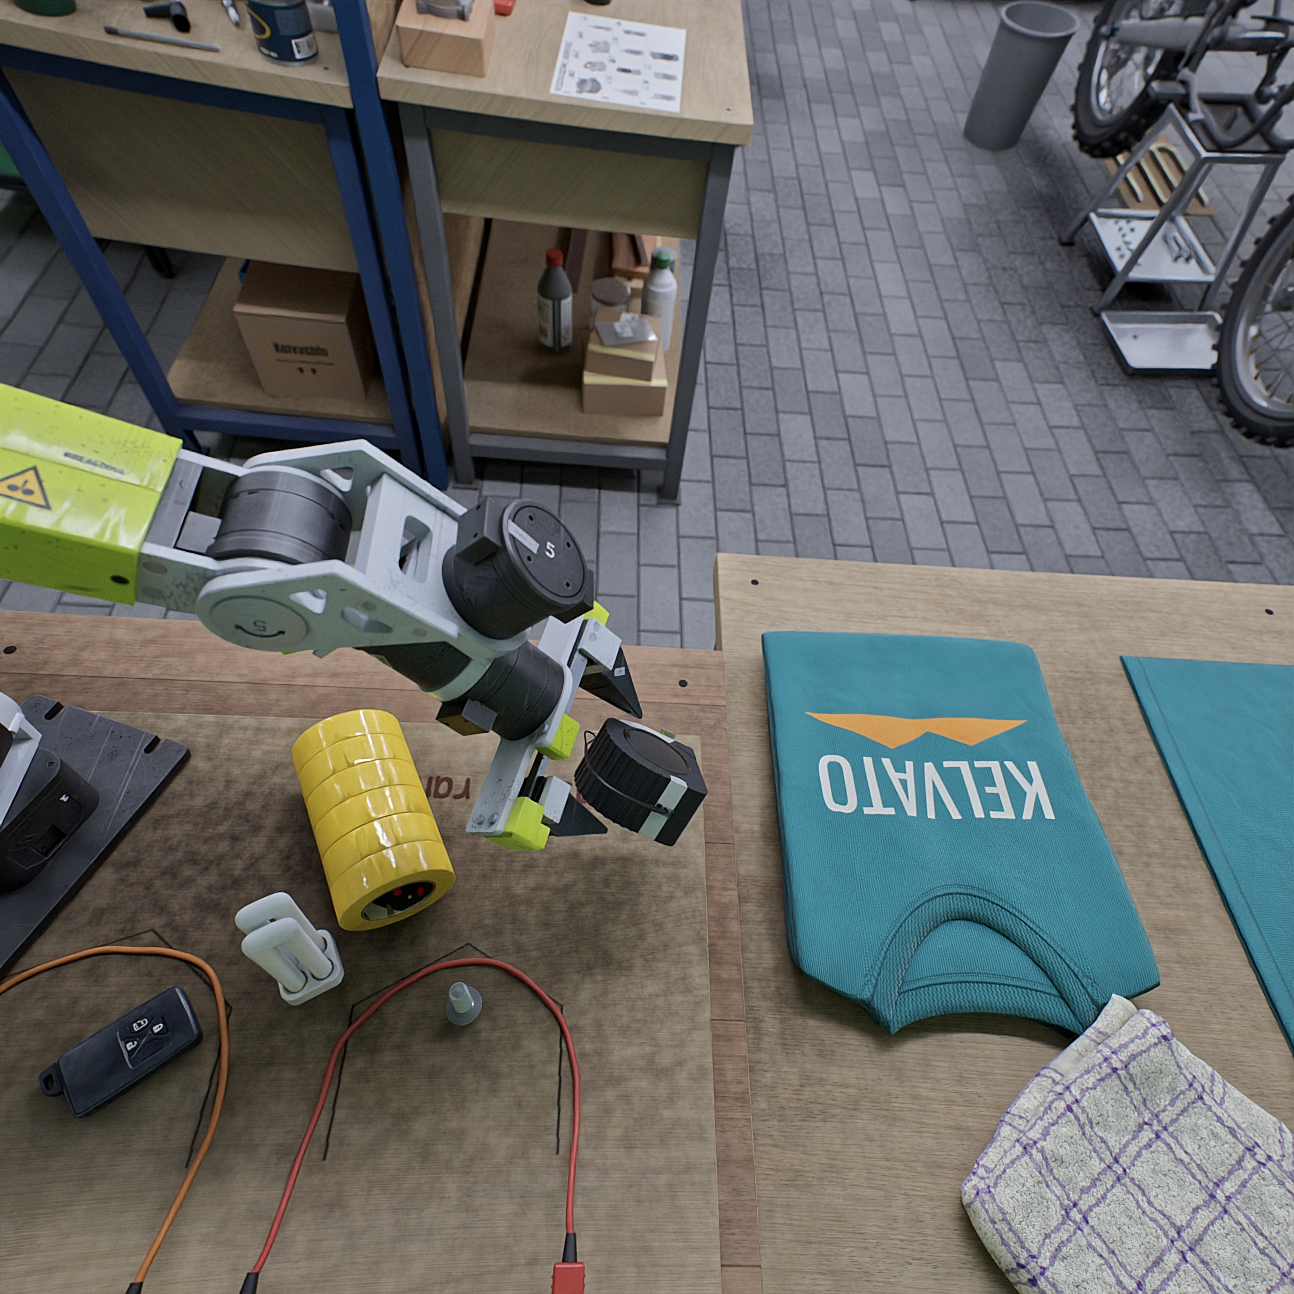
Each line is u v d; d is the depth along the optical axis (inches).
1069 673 33.56
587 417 79.66
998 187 125.88
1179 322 108.42
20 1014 21.65
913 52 149.41
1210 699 33.27
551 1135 21.05
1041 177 128.46
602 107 53.68
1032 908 26.45
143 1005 21.51
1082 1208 22.19
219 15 55.61
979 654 31.80
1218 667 34.26
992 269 113.34
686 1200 20.61
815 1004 25.34
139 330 69.52
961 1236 22.62
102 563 13.14
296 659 28.59
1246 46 101.91
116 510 13.19
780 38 147.95
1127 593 36.36
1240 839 29.87
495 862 24.73
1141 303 111.29
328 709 27.61
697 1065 22.22
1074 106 128.17
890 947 25.32
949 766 29.07
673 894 24.70
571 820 19.02
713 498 84.33
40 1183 19.89
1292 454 96.01
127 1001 21.94
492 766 18.38
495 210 61.25
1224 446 95.93
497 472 83.06
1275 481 93.17
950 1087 24.51
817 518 83.83
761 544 81.01
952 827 27.73
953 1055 24.99
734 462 87.38
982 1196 22.14
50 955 22.42
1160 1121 23.49
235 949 22.79
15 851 22.03
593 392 77.94
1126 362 101.86
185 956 22.46
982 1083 24.66
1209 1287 21.71
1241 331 93.41
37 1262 19.19
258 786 25.40
